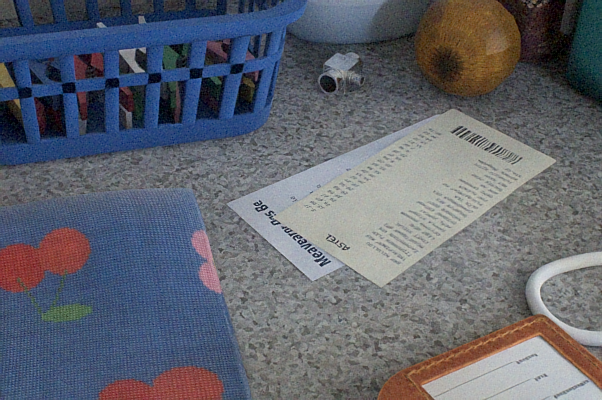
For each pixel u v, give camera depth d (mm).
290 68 613
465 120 575
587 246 498
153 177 528
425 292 469
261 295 464
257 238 494
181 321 445
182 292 456
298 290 468
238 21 499
